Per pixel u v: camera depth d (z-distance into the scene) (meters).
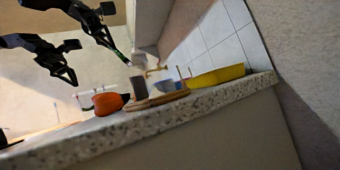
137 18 0.676
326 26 0.193
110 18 2.482
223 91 0.224
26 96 2.026
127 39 2.831
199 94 0.219
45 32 2.266
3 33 1.949
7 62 2.019
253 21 0.297
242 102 0.247
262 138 0.247
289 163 0.260
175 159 0.184
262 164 0.235
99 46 2.601
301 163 0.285
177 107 0.191
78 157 0.138
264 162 0.237
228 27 0.370
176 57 0.791
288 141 0.271
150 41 1.034
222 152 0.211
